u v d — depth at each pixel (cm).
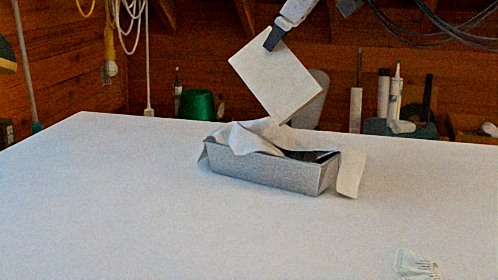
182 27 342.0
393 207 108.1
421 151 140.3
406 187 117.8
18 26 234.3
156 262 86.8
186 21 340.5
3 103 242.7
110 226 97.9
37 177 118.5
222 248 91.4
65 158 129.9
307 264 87.3
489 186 119.4
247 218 102.1
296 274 84.4
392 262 88.4
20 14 248.4
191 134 149.4
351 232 97.8
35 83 264.3
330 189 115.9
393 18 314.5
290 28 110.1
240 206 107.0
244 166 117.9
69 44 290.7
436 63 316.3
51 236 94.0
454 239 96.2
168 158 131.4
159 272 84.1
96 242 92.4
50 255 88.1
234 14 333.0
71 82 296.1
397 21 314.5
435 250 92.4
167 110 359.6
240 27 334.4
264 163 114.9
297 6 107.7
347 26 321.0
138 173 122.0
